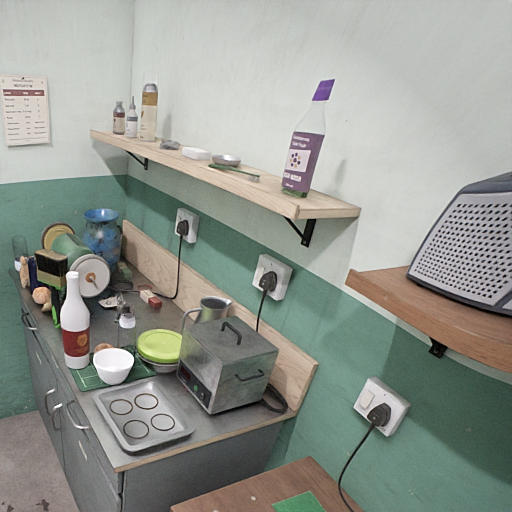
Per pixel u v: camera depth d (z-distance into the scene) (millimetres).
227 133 1050
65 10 1248
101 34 1307
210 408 1031
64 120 1424
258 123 940
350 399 920
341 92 750
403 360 768
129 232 1738
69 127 1448
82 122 1453
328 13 771
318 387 1004
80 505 1625
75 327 1084
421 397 749
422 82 659
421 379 740
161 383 1154
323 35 776
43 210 1618
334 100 762
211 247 1266
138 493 1053
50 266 1210
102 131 1455
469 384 664
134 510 1102
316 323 959
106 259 1581
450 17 647
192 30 1079
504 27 612
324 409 1003
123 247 1834
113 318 1428
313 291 942
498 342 474
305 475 1029
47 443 2102
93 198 1667
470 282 550
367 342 839
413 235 686
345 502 955
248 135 982
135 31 1327
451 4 649
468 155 620
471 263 546
